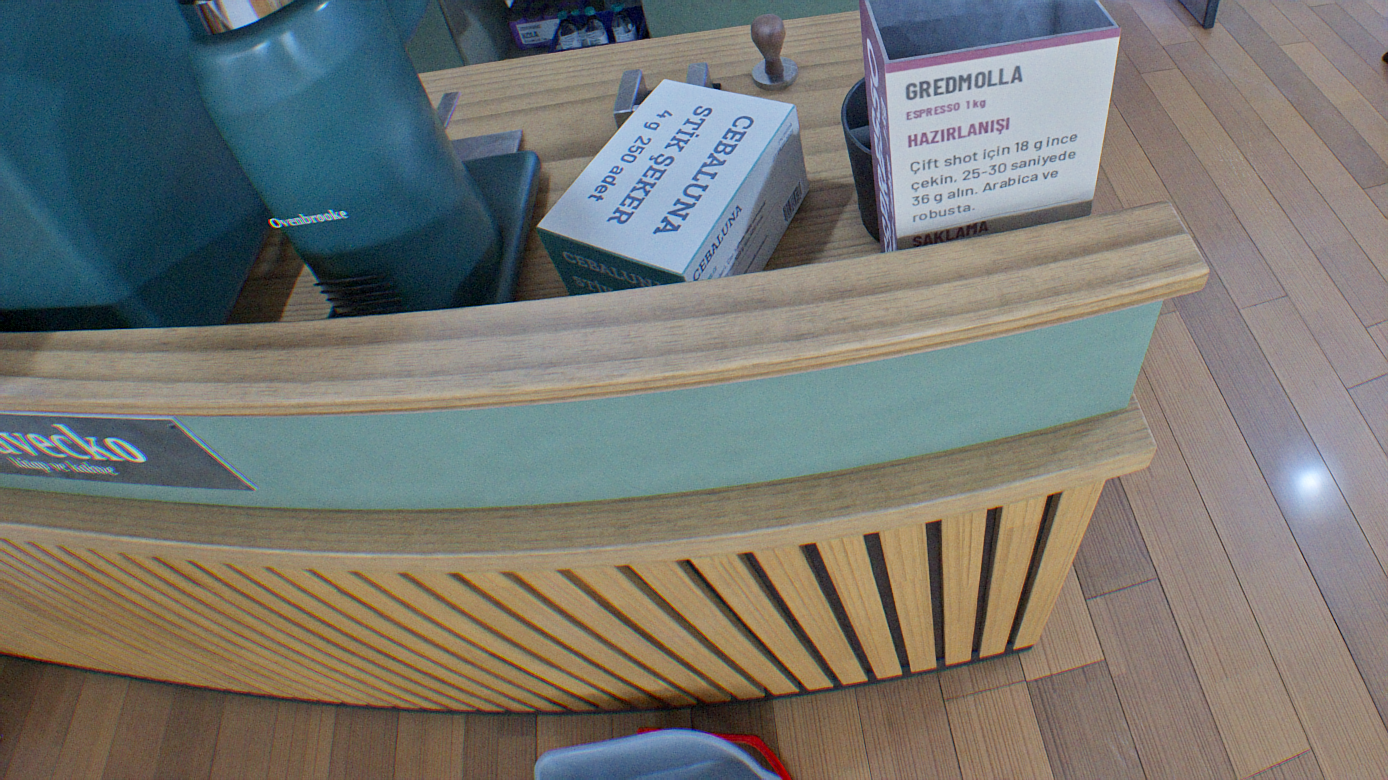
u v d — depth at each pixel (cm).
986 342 46.2
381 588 54.3
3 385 28.1
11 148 30.0
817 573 66.9
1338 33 266.3
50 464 35.7
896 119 40.4
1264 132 222.2
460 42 200.1
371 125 47.3
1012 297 41.3
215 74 38.1
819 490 51.6
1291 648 107.9
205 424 36.5
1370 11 279.2
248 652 64.6
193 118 50.5
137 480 38.7
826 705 103.7
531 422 42.0
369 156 47.4
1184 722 99.6
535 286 65.8
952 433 52.8
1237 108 231.6
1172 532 128.6
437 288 55.0
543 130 84.1
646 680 81.6
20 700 65.8
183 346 34.0
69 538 36.9
